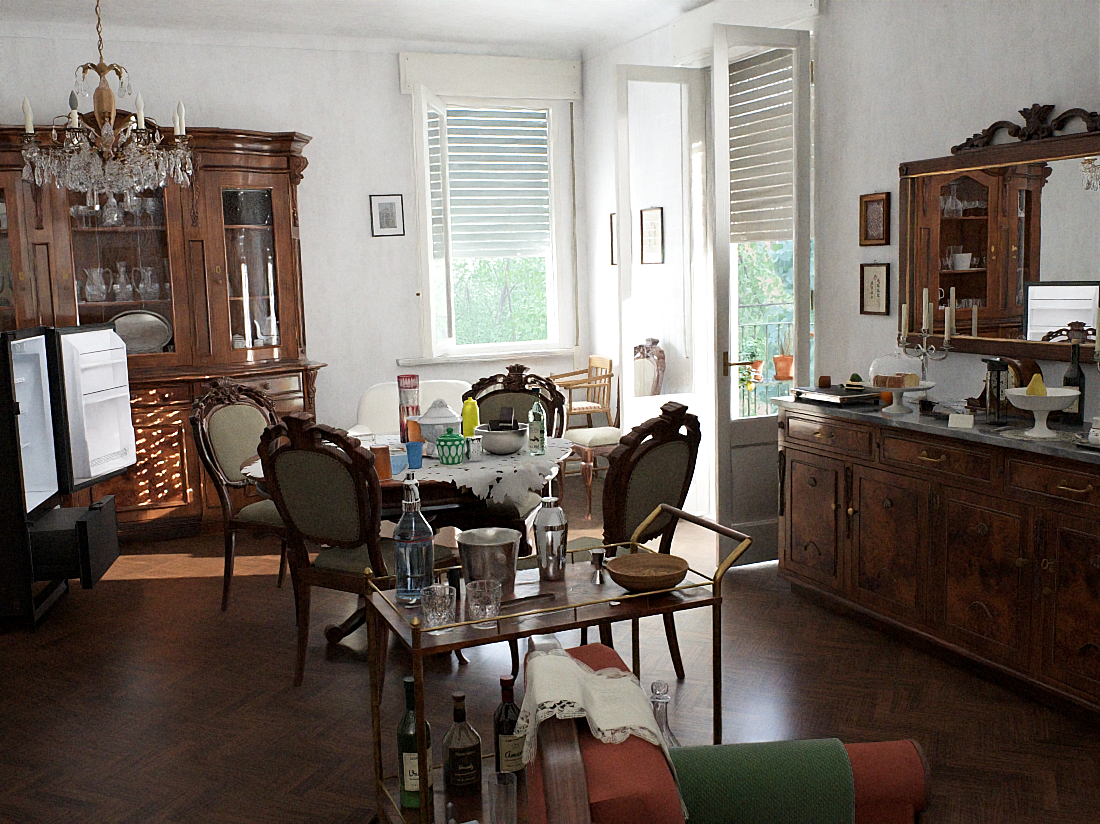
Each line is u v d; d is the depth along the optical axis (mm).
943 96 4478
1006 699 3712
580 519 6568
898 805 2007
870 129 4912
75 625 4817
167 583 5446
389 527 5991
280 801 3153
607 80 7292
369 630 2574
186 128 6115
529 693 1651
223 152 6294
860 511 4418
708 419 6525
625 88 6010
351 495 3716
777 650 4261
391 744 3518
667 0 6304
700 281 6335
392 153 7167
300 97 6892
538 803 1447
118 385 5624
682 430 6401
